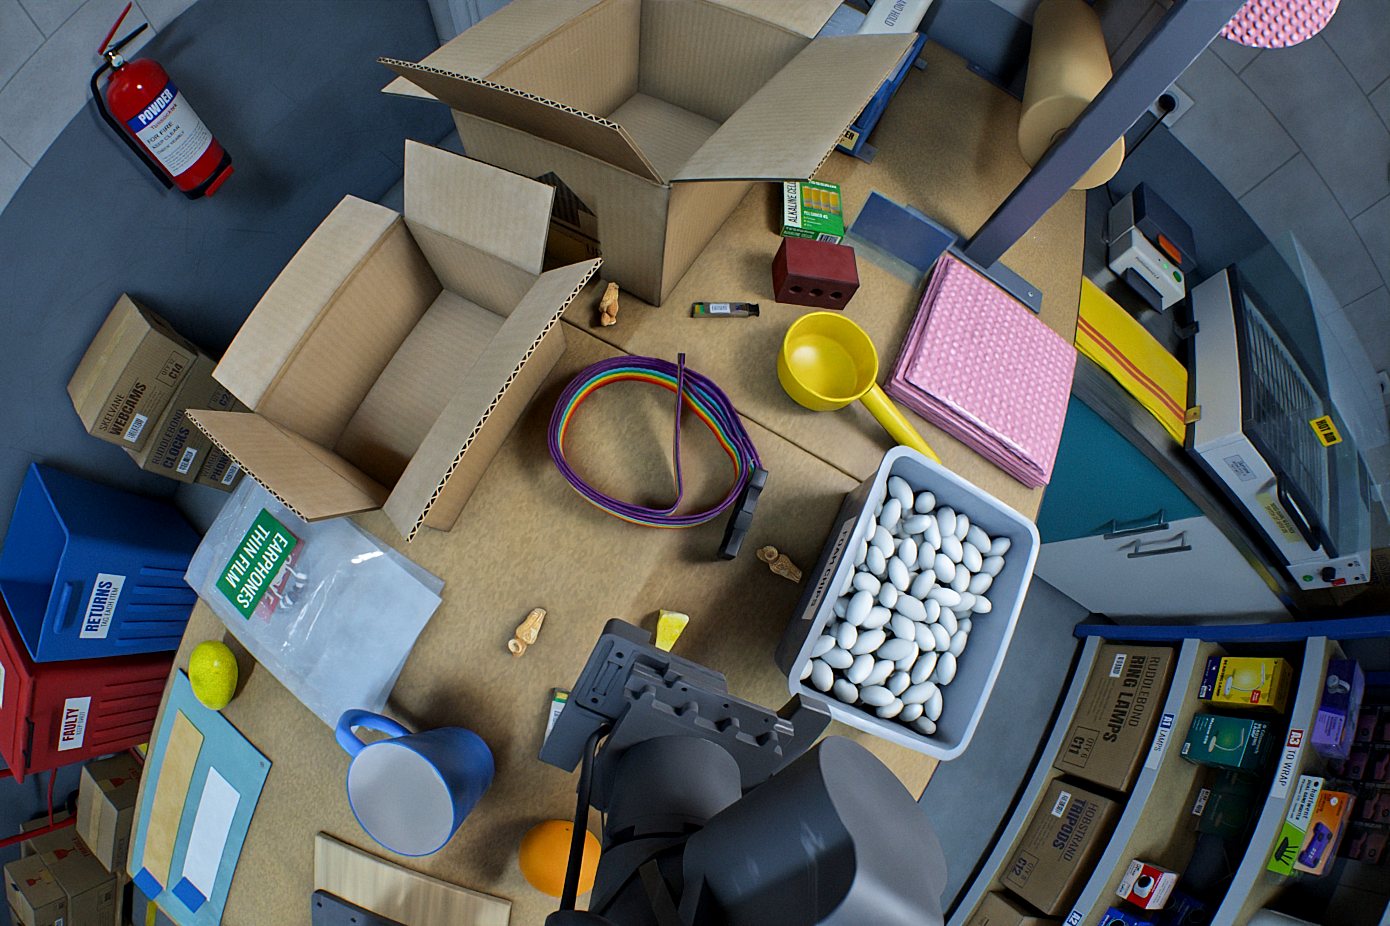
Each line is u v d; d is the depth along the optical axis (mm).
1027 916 846
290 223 1162
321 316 331
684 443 461
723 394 435
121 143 514
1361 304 417
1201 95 438
